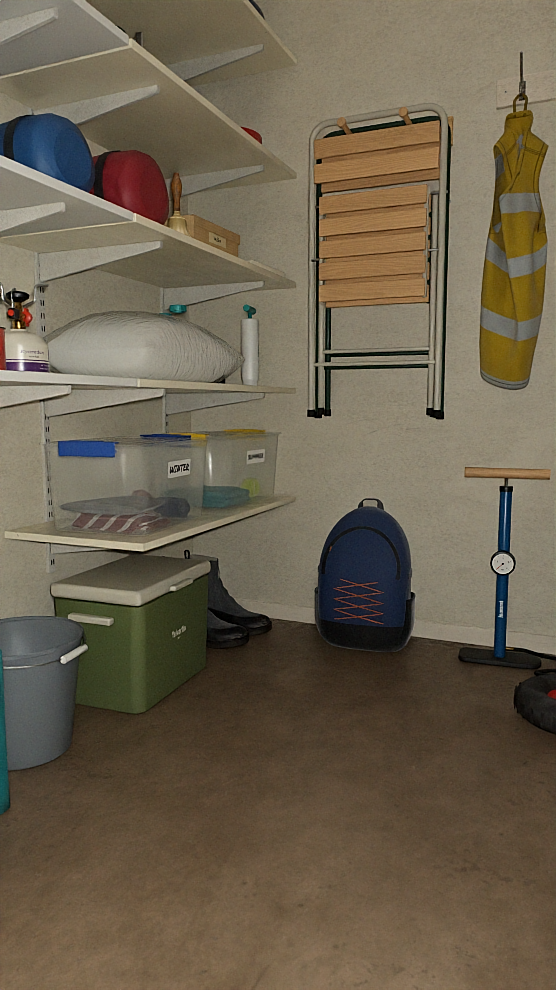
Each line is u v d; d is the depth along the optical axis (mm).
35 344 1372
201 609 1956
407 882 1104
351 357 2268
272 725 1646
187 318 2470
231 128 1843
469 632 2204
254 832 1234
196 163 2110
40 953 961
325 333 2252
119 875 1121
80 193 1305
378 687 1868
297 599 2441
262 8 2254
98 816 1282
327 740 1573
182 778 1412
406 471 2239
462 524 2189
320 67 2202
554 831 1237
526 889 1088
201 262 1884
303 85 2229
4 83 1586
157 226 1542
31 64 1497
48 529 1730
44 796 1347
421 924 1015
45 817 1279
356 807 1310
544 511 2089
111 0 1857
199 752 1518
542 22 1947
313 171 2102
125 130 1857
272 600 2480
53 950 967
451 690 1848
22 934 996
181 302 2279
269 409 2402
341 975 924
